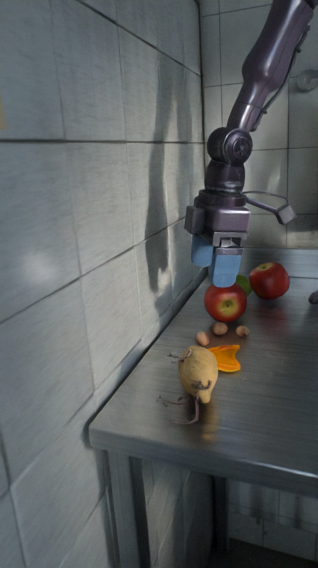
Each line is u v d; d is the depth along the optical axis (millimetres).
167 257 730
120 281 547
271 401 478
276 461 385
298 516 1108
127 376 579
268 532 1171
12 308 346
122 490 481
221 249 530
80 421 459
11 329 345
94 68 463
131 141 575
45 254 387
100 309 496
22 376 361
